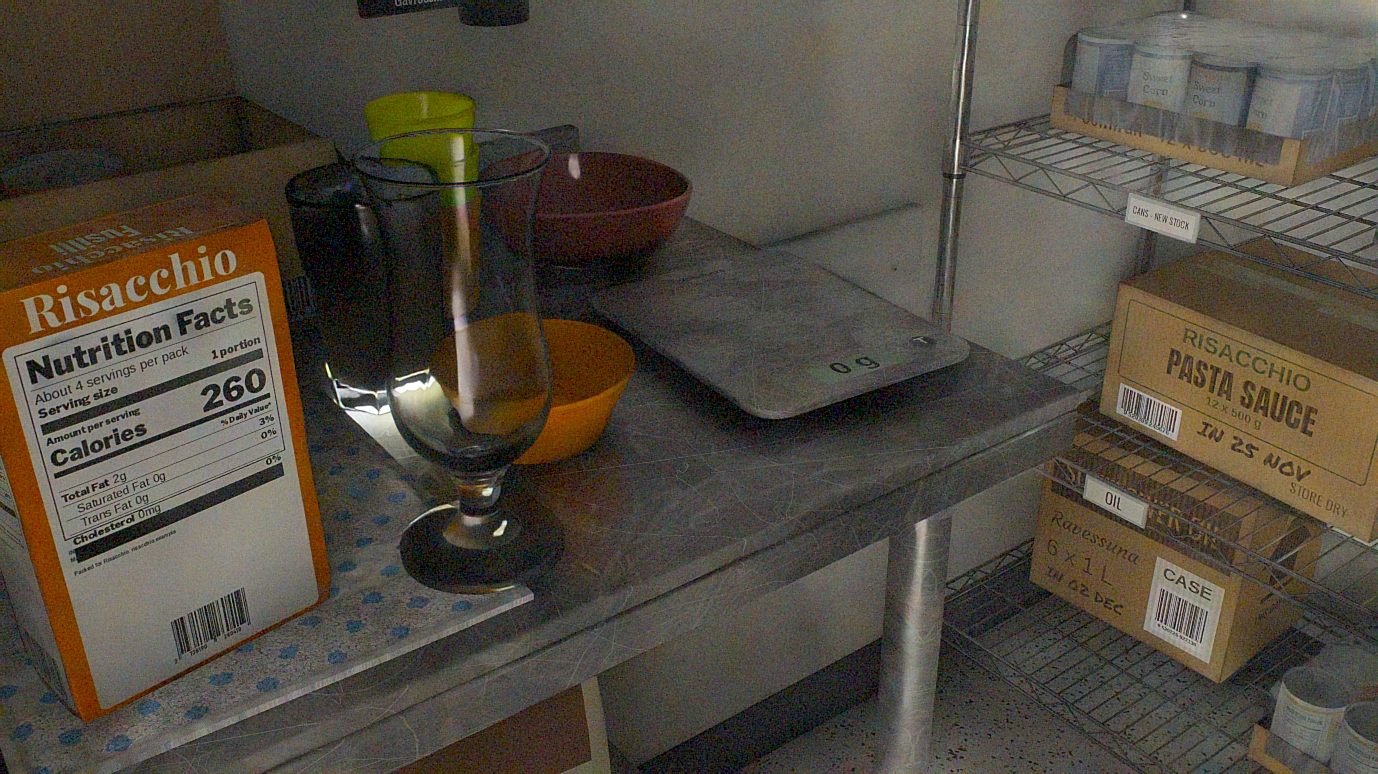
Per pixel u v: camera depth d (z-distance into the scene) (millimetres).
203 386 517
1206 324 1443
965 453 747
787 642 1721
